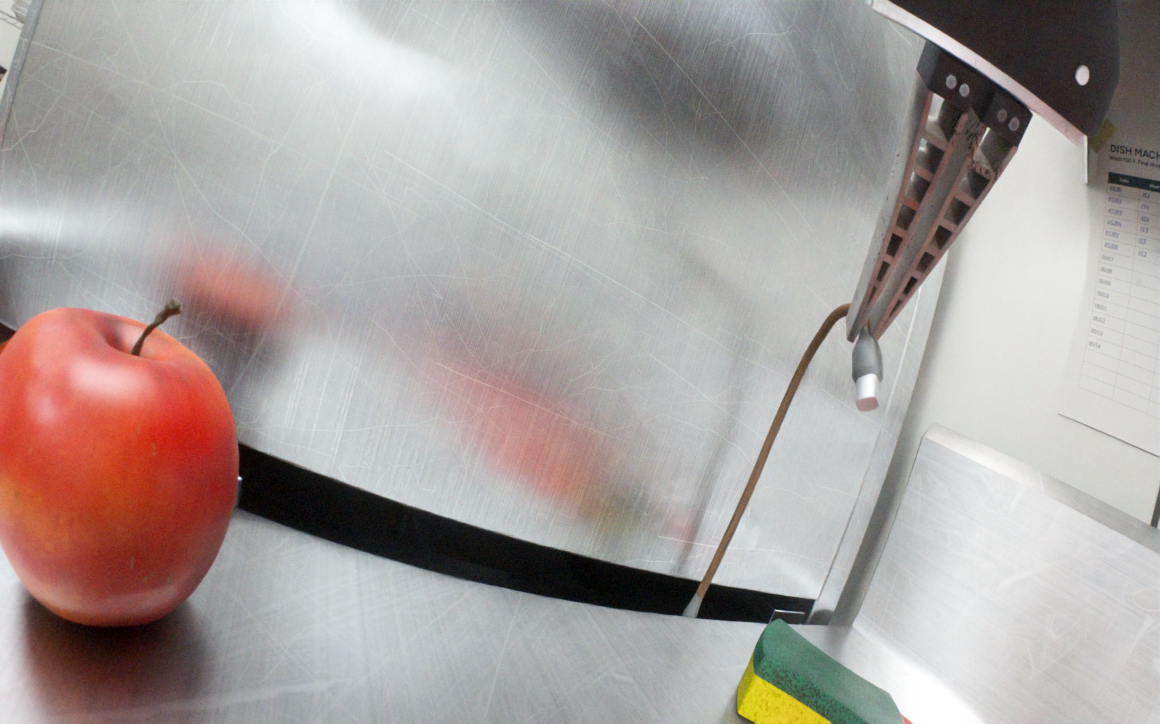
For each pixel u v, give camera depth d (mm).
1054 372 344
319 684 109
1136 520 234
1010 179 417
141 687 72
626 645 216
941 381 456
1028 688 270
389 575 172
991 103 123
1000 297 411
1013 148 126
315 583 143
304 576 142
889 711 188
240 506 167
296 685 104
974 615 333
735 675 235
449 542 514
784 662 197
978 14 107
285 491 411
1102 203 314
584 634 208
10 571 62
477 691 142
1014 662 288
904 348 399
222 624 103
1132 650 201
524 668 165
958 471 384
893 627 397
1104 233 311
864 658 351
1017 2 97
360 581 158
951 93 129
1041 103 116
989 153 140
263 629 112
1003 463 354
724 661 245
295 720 95
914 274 176
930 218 162
